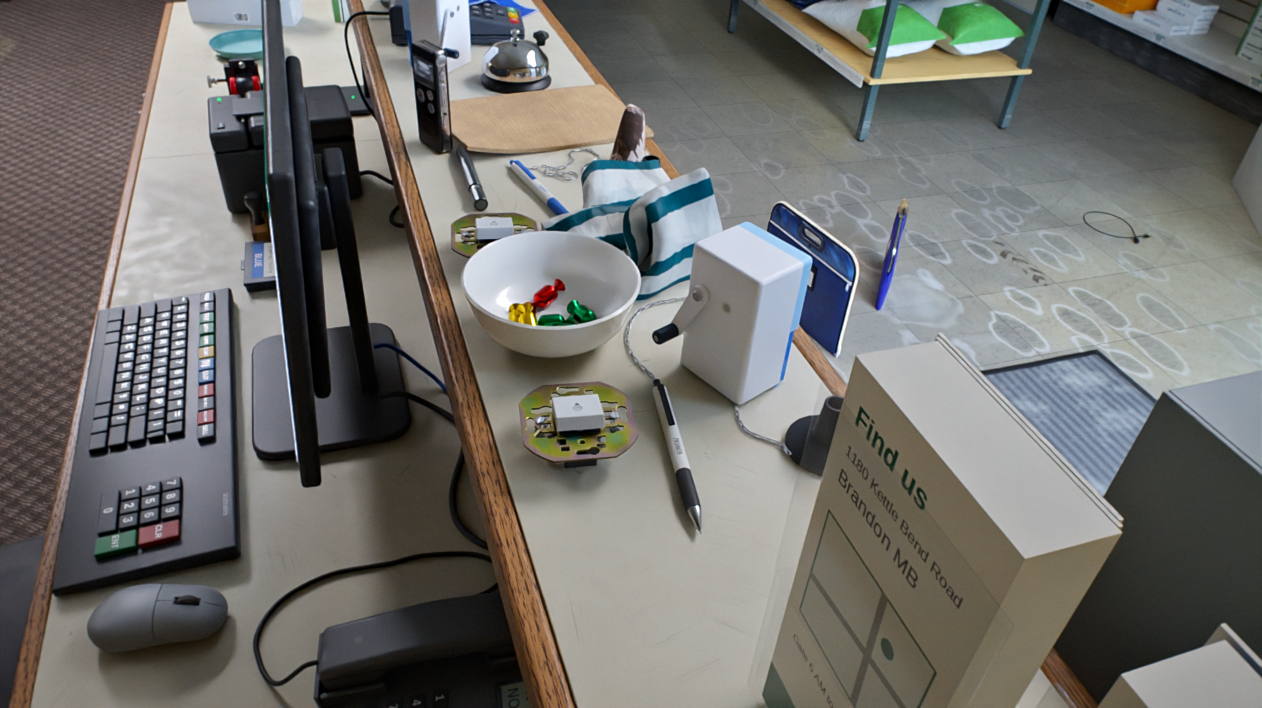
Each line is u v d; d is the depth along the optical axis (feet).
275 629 2.589
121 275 3.941
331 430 3.193
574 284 2.296
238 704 2.400
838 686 1.183
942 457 0.888
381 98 3.283
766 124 11.913
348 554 2.819
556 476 1.831
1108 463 7.031
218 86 5.636
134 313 3.617
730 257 1.891
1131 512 1.642
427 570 2.790
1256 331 8.707
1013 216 10.285
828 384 2.126
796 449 1.904
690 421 1.989
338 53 6.206
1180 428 1.513
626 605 1.592
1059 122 12.646
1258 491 1.392
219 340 3.518
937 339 1.048
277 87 2.410
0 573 3.447
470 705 2.304
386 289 3.982
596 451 1.813
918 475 0.930
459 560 2.828
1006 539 0.811
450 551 2.837
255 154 4.234
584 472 1.845
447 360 2.110
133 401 3.206
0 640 3.221
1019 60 11.743
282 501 2.973
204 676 2.457
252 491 2.999
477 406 1.984
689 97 12.487
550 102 3.310
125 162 9.989
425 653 2.305
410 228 2.579
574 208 2.719
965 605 0.886
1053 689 1.509
